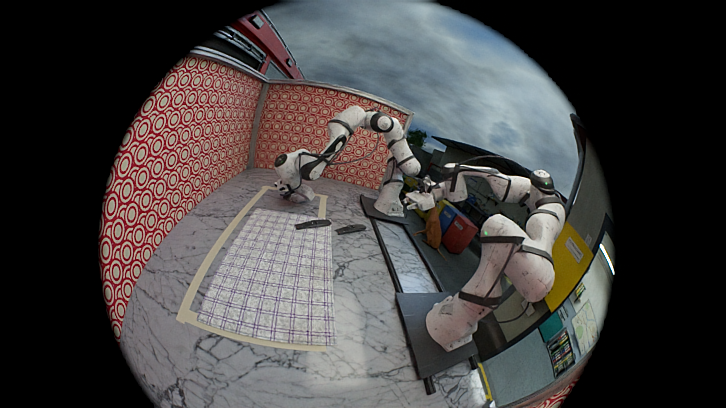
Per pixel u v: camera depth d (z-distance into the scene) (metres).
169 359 0.109
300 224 0.665
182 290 0.264
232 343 0.254
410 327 0.423
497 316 1.188
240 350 0.252
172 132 0.177
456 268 2.541
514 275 0.230
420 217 3.869
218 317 0.278
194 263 0.345
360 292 0.509
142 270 0.179
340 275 0.539
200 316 0.250
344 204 0.984
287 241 0.576
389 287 0.564
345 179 1.356
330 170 1.281
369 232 0.813
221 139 0.557
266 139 0.987
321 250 0.599
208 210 0.548
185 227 0.418
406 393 0.280
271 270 0.456
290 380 0.248
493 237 0.283
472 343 0.412
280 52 0.703
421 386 0.299
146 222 0.196
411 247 0.832
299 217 0.722
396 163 0.820
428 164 8.024
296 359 0.293
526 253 0.204
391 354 0.367
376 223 0.915
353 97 0.878
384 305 0.495
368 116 0.567
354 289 0.511
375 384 0.292
